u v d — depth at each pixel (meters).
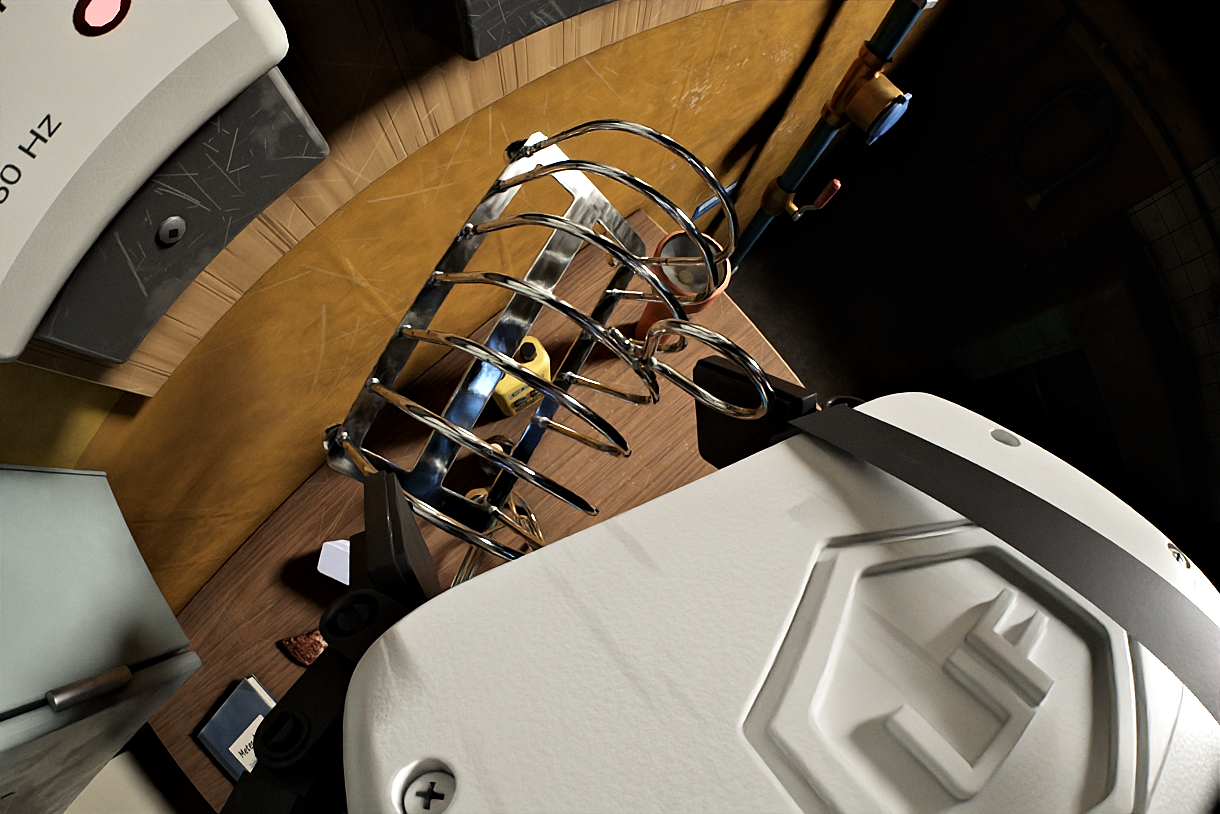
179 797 0.875
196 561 0.442
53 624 0.134
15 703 0.091
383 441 0.503
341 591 0.496
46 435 0.164
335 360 0.356
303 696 0.062
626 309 0.497
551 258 0.178
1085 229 0.609
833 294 1.273
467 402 0.178
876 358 1.253
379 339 0.379
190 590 0.487
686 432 0.486
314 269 0.251
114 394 0.193
